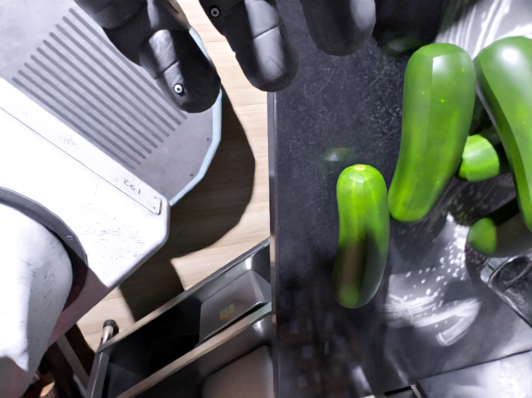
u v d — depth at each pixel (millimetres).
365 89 246
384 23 224
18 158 245
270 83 109
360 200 253
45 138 262
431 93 215
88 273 312
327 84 237
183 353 1443
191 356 1054
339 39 90
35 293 233
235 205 1304
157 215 322
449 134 225
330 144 264
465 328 469
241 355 1076
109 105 768
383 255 284
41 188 260
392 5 219
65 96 738
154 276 1403
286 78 109
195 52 104
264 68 105
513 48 219
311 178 277
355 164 279
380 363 468
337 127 257
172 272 1413
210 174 1209
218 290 1293
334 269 313
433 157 235
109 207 283
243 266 1256
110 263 311
